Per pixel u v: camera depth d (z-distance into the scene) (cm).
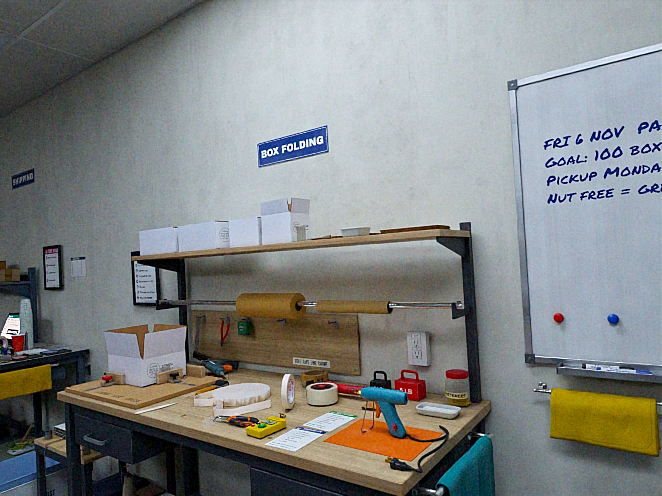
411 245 167.5
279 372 205.8
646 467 127.0
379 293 175.5
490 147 150.7
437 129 161.3
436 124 161.5
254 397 161.4
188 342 243.3
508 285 147.8
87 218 303.5
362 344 180.2
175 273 249.1
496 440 150.6
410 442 120.0
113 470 288.1
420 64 164.7
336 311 165.6
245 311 188.6
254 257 214.2
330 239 151.5
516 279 146.4
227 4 223.0
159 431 154.8
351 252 182.8
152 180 260.6
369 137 177.4
